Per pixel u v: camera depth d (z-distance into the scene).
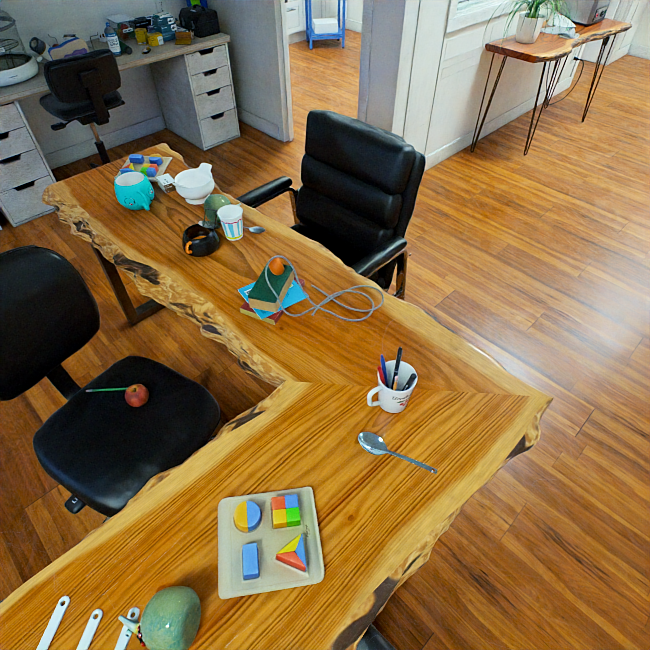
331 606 0.763
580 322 2.246
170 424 1.346
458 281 2.452
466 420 1.007
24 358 1.239
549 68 3.859
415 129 2.911
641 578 1.465
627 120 3.868
